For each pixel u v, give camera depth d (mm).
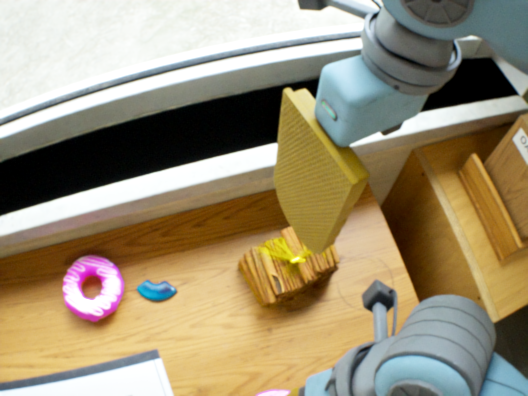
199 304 557
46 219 486
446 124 573
